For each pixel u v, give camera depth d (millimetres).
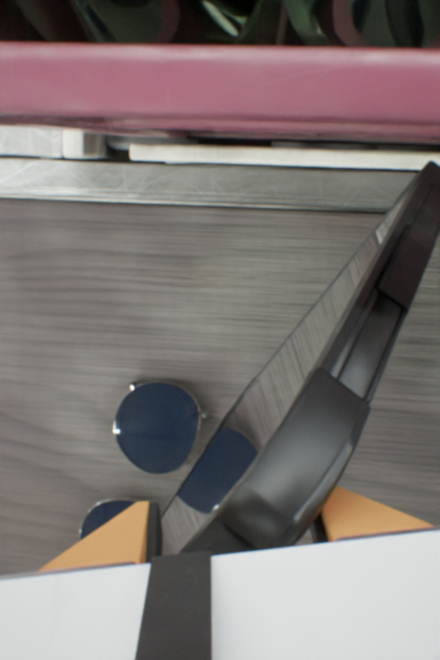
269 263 580
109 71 217
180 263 588
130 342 599
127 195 590
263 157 529
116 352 602
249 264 582
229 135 555
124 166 588
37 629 162
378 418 583
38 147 598
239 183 579
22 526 627
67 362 607
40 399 613
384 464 587
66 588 172
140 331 598
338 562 171
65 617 164
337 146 566
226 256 583
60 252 598
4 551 632
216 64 213
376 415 583
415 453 583
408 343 574
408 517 210
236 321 588
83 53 217
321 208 1212
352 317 254
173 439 592
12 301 607
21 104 221
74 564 205
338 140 547
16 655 156
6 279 606
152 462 595
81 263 597
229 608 162
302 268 577
